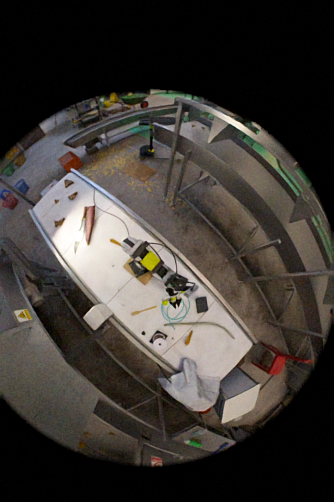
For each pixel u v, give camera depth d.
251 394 0.638
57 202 0.934
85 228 0.907
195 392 0.582
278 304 1.558
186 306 0.861
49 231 0.910
